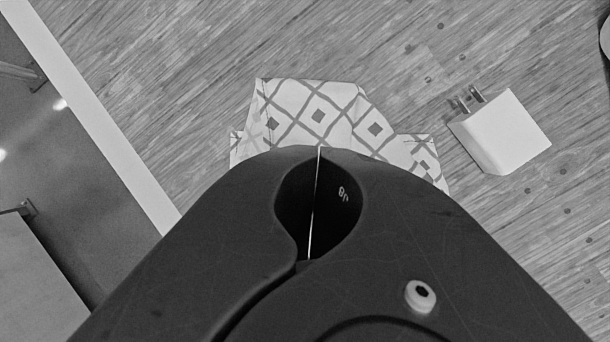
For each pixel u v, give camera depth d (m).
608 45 0.154
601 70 0.157
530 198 0.170
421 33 0.166
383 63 0.170
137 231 1.113
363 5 0.168
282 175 0.059
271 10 0.174
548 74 0.161
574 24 0.156
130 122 0.193
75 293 1.116
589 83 0.159
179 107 0.188
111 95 0.193
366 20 0.168
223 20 0.178
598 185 0.165
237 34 0.178
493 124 0.147
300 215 0.085
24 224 1.102
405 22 0.166
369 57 0.171
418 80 0.169
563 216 0.169
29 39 0.198
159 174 0.195
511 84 0.163
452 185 0.174
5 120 1.122
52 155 1.116
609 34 0.154
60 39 0.192
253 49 0.178
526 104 0.164
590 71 0.158
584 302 0.173
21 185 1.148
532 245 0.173
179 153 0.192
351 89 0.158
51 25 0.192
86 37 0.190
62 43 0.192
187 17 0.180
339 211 0.074
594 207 0.166
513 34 0.160
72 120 1.088
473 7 0.161
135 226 1.111
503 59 0.162
